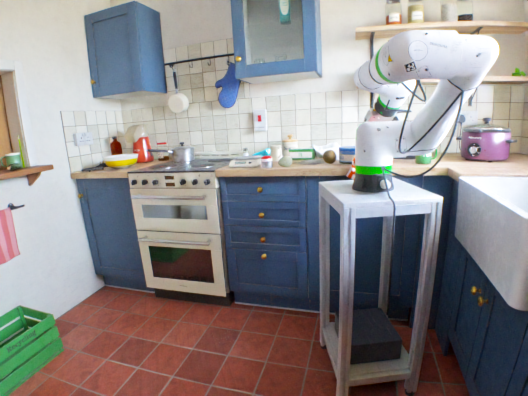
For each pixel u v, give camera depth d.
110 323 1.860
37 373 1.421
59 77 1.894
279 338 1.668
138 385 1.371
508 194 1.143
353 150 1.560
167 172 1.795
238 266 1.880
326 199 1.249
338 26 1.887
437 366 1.369
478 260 0.973
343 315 1.102
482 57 0.700
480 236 0.962
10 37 1.533
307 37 1.684
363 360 1.247
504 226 0.791
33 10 1.649
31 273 1.744
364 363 1.251
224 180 1.747
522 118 1.718
